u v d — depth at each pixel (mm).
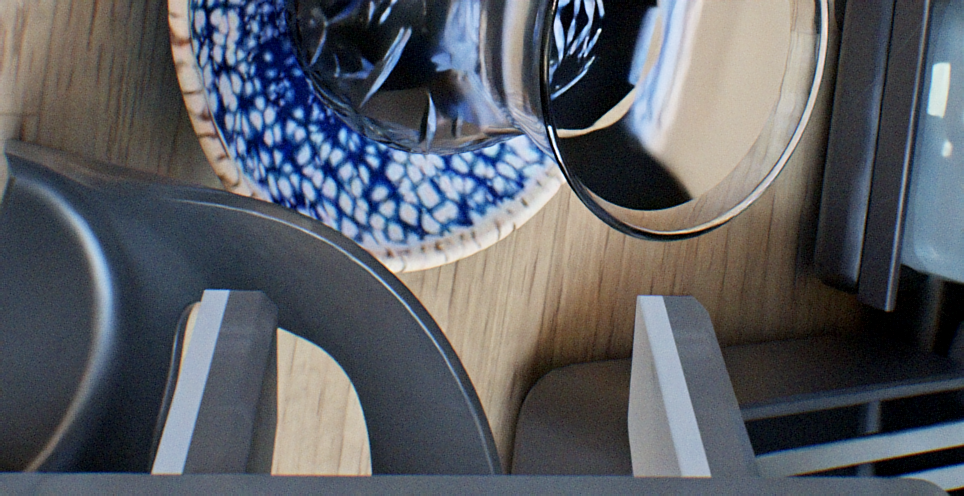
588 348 428
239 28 347
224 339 219
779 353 440
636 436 235
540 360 419
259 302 229
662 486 172
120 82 343
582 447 387
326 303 291
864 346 457
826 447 406
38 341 336
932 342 473
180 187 261
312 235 266
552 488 171
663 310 232
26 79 331
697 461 196
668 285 442
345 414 386
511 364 413
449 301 400
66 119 337
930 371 440
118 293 343
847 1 456
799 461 401
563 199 417
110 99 342
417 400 283
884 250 443
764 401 398
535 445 398
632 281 434
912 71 439
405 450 288
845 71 455
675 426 204
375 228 362
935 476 433
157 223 318
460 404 275
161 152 350
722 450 199
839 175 455
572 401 395
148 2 344
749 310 461
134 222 326
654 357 220
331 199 358
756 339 465
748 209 456
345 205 360
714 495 171
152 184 262
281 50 357
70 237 338
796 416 460
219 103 337
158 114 349
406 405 286
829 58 468
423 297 395
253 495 168
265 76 353
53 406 340
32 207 332
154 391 336
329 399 383
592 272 426
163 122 350
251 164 343
